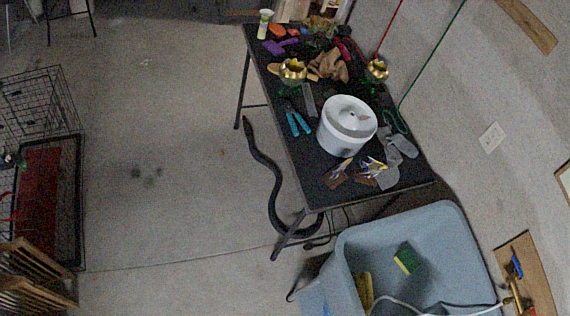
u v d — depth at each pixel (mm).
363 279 1061
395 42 1358
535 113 753
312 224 1850
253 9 2809
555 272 684
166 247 1588
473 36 937
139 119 1991
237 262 1634
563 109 647
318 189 1061
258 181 1933
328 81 1376
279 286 1607
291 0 2565
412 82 1305
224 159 1966
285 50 1437
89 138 1825
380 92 1419
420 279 1136
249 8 2780
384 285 1098
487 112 949
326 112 1111
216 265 1599
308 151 1139
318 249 1770
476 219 1044
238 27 2760
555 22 601
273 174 1982
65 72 2077
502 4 760
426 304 1079
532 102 758
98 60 2211
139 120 1987
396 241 1190
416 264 1136
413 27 1224
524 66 760
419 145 1325
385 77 1312
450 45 1054
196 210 1745
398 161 1190
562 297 639
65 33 2326
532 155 785
